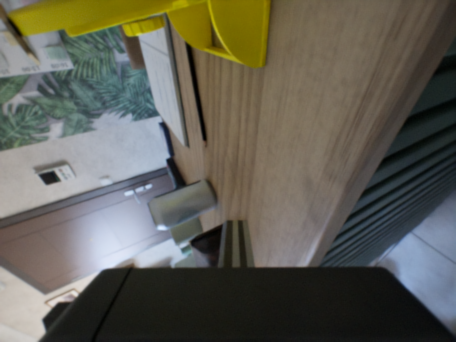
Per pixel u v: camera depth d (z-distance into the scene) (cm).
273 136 18.5
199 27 21.6
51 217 169.0
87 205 178.6
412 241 83.4
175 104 41.5
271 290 5.8
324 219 16.1
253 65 16.1
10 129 126.3
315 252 18.8
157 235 245.1
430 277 81.8
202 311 5.2
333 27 11.0
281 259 24.7
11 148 131.8
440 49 9.0
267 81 16.9
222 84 23.8
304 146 15.5
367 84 10.4
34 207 159.5
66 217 175.4
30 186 149.7
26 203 155.0
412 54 8.6
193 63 29.1
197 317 5.1
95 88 135.4
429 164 23.8
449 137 21.1
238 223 12.4
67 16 9.3
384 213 27.3
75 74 126.5
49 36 111.4
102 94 139.2
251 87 19.0
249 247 9.7
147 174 190.8
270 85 16.7
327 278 6.1
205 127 33.5
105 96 140.7
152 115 163.5
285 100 15.8
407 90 9.6
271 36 15.0
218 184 37.0
